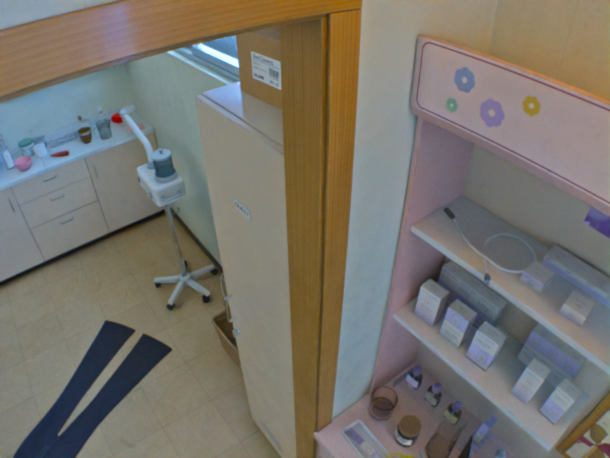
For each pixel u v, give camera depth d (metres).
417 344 1.411
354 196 0.800
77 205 3.017
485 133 0.646
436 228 0.940
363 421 1.332
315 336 0.990
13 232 2.791
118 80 3.152
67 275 3.063
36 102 2.843
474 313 0.991
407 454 1.236
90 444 2.076
